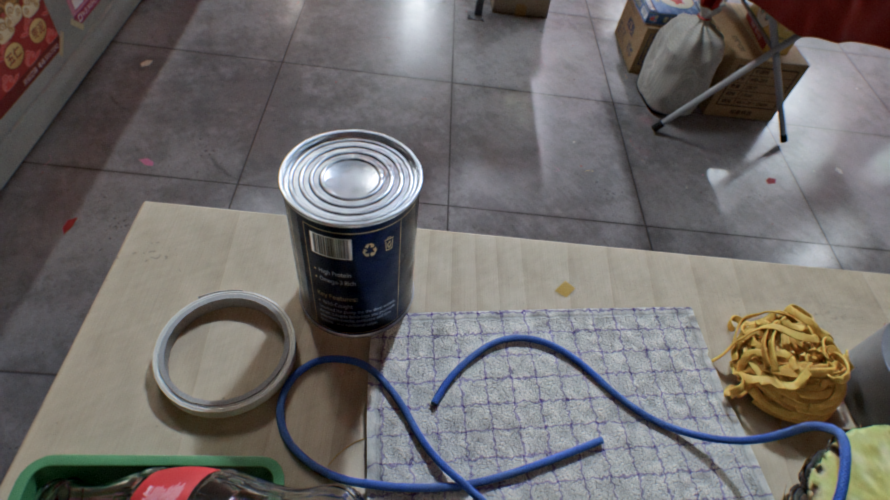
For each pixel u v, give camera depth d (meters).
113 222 1.472
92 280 1.357
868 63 2.578
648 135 2.015
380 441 0.359
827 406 0.393
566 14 2.492
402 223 0.340
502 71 2.146
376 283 0.364
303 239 0.340
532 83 2.122
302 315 0.414
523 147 1.882
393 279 0.373
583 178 1.824
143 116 1.736
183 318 0.388
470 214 1.659
